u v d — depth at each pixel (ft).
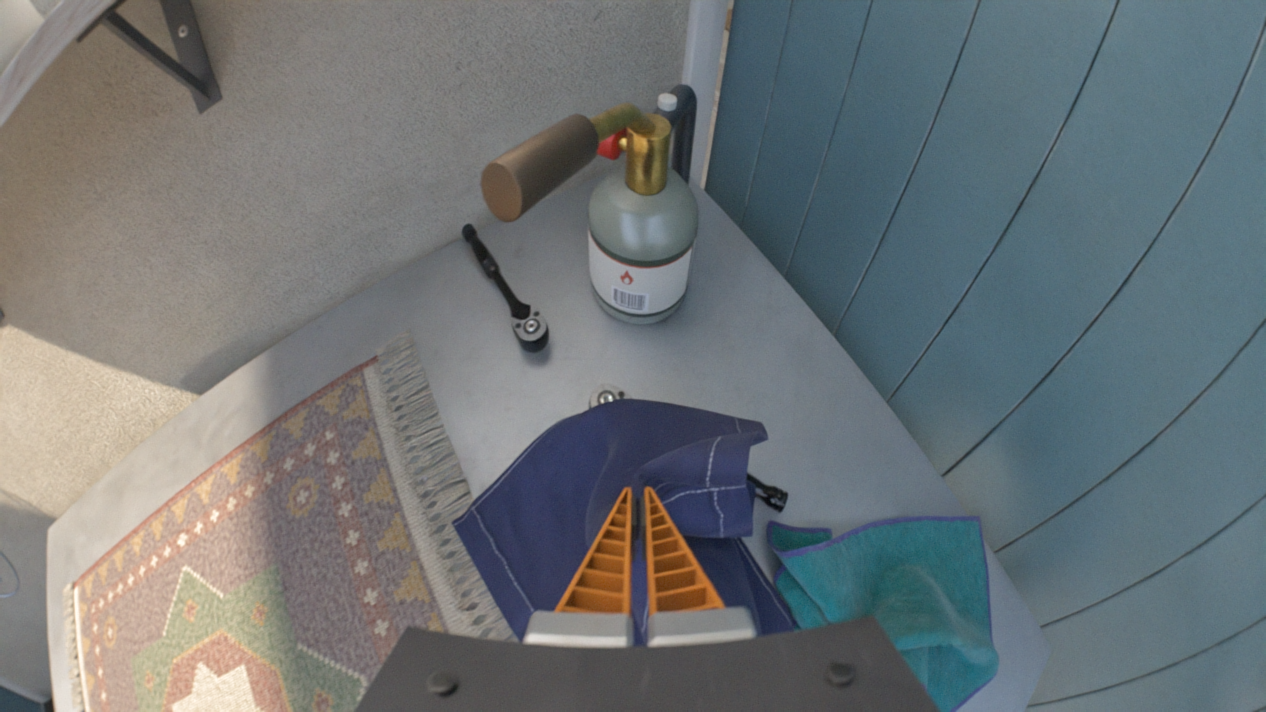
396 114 1.087
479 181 1.417
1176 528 0.502
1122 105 0.501
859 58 1.123
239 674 0.603
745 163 1.800
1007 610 0.859
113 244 0.598
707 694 0.246
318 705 0.631
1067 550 0.844
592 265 1.204
